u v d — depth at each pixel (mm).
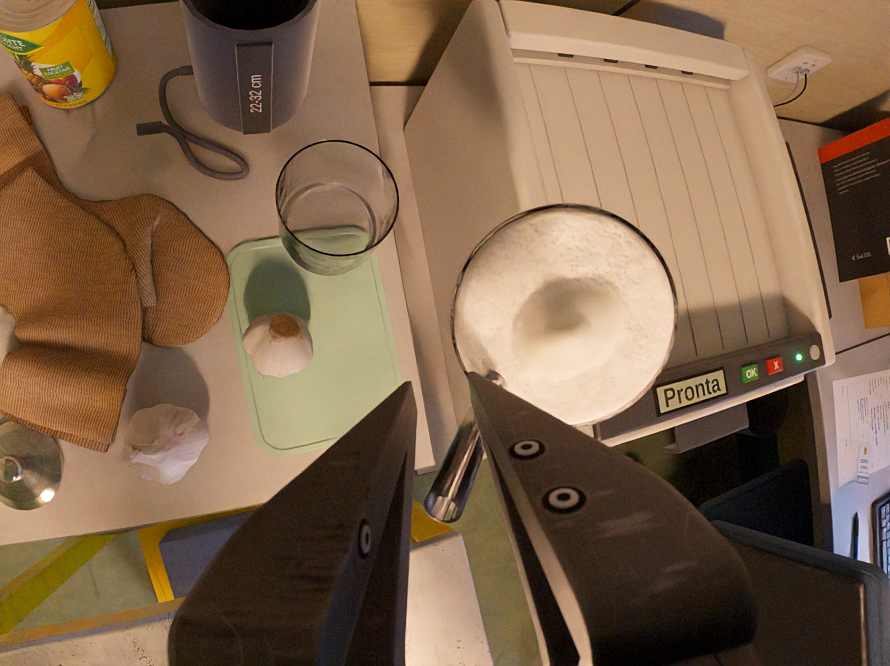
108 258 331
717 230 474
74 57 294
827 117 898
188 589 824
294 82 345
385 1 462
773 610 789
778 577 778
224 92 329
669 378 382
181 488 342
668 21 549
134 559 1067
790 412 1544
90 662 284
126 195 351
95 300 323
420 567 366
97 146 347
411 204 595
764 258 494
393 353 400
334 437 379
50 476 306
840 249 853
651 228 445
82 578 1019
